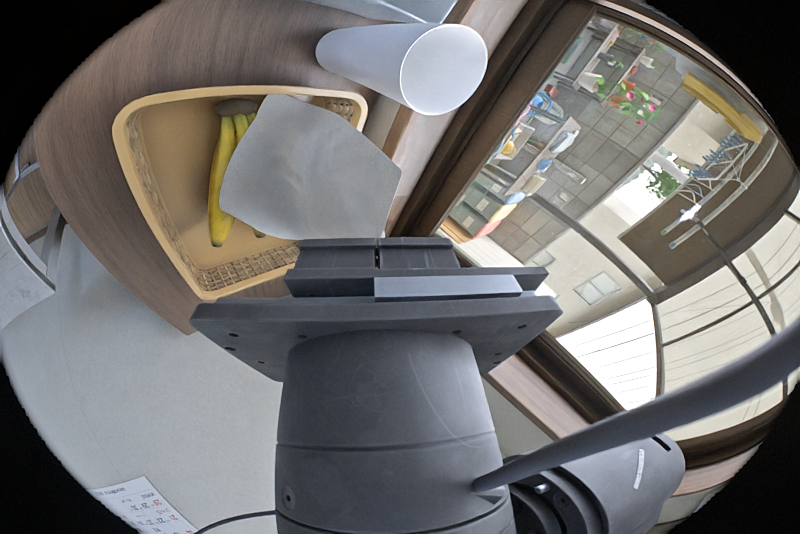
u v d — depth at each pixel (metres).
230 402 0.410
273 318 0.053
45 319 0.265
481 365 0.097
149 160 0.147
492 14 0.129
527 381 0.377
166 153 0.155
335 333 0.059
